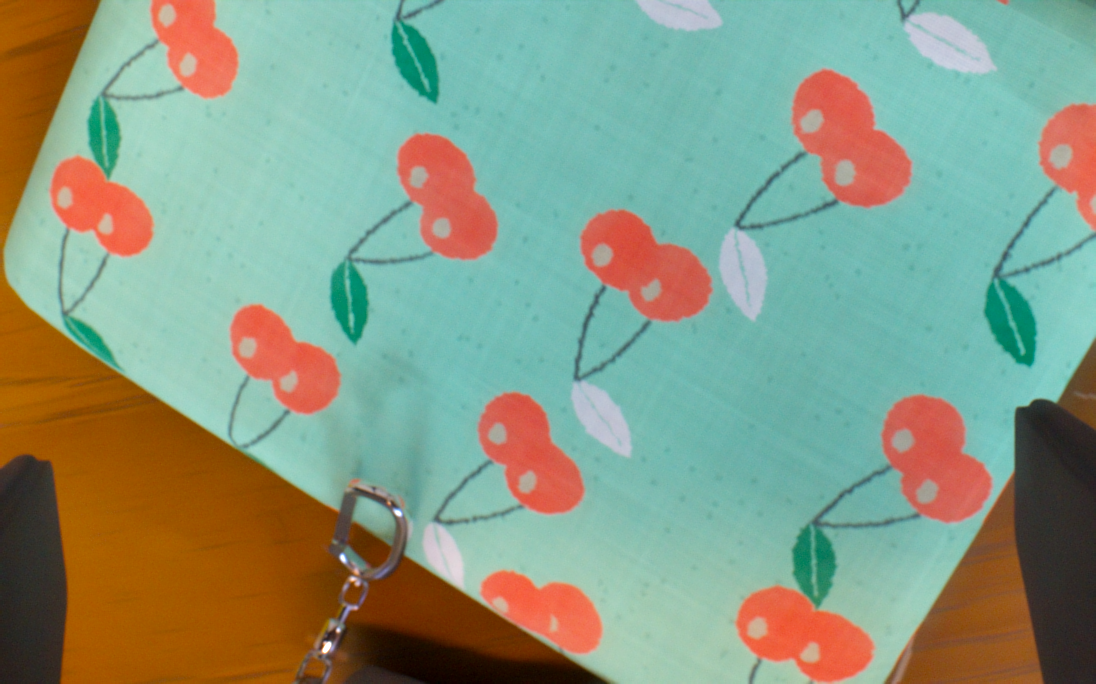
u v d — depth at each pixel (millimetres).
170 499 278
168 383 258
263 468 272
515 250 241
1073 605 129
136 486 279
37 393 282
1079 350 225
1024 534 142
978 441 228
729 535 237
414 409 248
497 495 246
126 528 281
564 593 245
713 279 233
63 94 260
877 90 226
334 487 253
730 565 237
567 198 238
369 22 243
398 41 242
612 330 238
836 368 230
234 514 275
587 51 235
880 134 226
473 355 244
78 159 258
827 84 227
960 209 225
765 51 229
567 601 245
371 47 244
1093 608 125
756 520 236
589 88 235
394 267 246
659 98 233
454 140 242
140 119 254
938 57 223
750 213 231
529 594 246
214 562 277
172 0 251
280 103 248
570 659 262
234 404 255
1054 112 221
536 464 243
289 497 272
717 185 232
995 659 245
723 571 238
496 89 239
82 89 257
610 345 238
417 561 254
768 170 230
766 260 231
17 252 263
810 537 234
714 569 238
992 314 225
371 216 246
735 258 232
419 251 245
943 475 229
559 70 236
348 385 250
